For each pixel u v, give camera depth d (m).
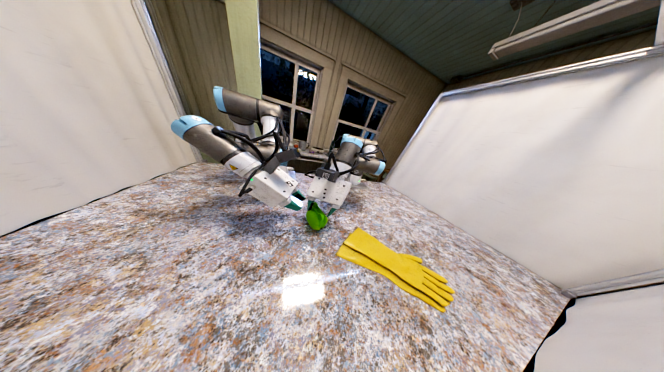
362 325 0.212
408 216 0.635
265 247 0.301
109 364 0.135
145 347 0.149
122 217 0.288
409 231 0.510
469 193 0.625
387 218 0.566
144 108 0.404
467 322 0.252
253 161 0.263
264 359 0.160
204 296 0.200
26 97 0.224
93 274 0.194
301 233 0.367
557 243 0.415
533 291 0.368
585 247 0.376
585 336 0.228
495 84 0.551
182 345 0.156
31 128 0.229
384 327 0.216
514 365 0.209
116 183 0.353
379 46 1.457
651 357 0.159
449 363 0.194
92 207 0.293
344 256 0.325
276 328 0.186
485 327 0.252
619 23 0.849
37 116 0.234
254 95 0.654
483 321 0.261
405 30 1.260
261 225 0.360
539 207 0.450
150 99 0.421
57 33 0.249
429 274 0.328
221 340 0.165
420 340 0.211
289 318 0.199
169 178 0.466
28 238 0.216
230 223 0.342
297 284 0.245
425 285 0.294
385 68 1.607
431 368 0.185
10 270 0.179
